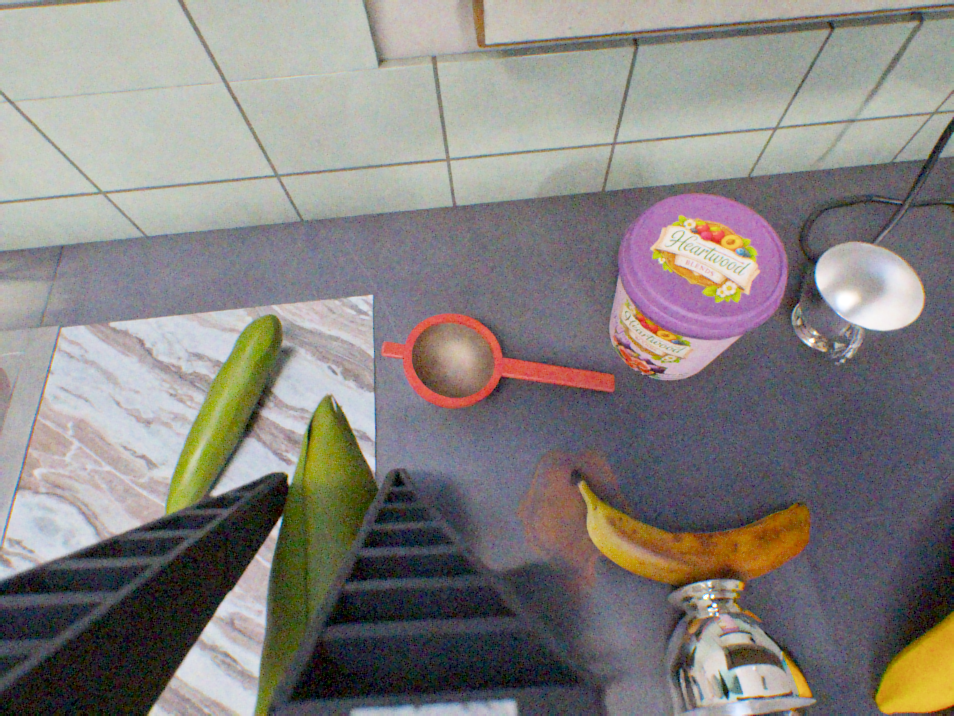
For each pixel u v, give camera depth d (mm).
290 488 147
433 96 397
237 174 443
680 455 405
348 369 436
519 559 374
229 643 352
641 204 509
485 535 381
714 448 407
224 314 459
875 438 409
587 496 378
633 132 452
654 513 387
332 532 134
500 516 387
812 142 489
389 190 480
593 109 425
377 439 413
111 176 429
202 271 481
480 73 384
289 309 461
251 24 334
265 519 137
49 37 327
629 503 390
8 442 411
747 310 330
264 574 370
